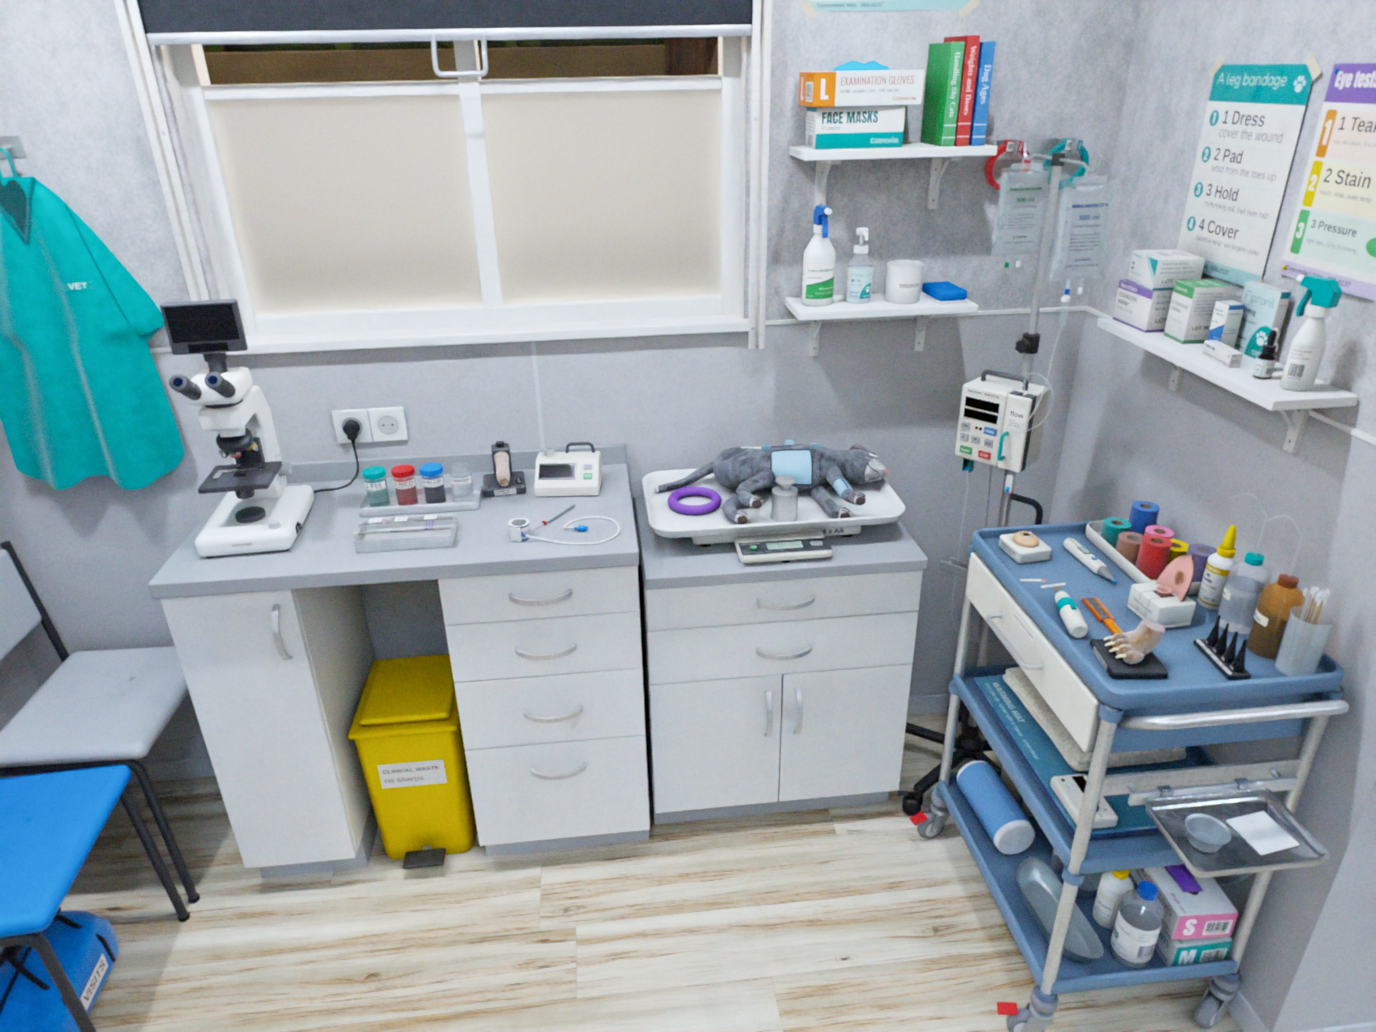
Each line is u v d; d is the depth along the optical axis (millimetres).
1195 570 1788
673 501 2189
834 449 2403
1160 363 2024
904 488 2477
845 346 2282
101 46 1838
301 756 2068
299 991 2009
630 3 1876
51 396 2060
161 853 2373
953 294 2117
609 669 2059
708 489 2248
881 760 2339
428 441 2269
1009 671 2115
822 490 2211
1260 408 1729
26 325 1991
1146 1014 1927
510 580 1932
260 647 1935
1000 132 2104
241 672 1956
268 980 2035
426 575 1880
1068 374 2384
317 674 2017
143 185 1955
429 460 2272
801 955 2069
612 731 2136
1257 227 1703
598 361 2229
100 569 2320
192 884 2216
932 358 2322
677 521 2145
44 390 2053
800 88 1982
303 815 2142
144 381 2096
